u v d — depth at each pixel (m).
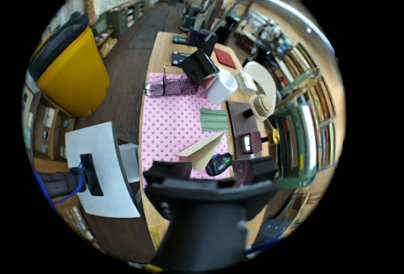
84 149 0.271
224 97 0.388
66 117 0.791
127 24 1.773
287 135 1.583
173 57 0.486
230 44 2.855
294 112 1.224
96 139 0.307
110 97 1.222
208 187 0.056
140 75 1.474
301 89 0.912
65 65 0.364
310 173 0.532
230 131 0.422
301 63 1.562
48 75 0.217
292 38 1.576
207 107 0.437
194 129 0.385
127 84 1.363
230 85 0.398
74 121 0.858
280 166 1.468
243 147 0.374
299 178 0.718
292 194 1.050
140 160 0.299
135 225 0.622
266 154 0.426
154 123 0.358
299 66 1.710
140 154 0.307
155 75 0.439
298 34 1.130
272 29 2.111
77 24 0.247
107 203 0.211
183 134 0.368
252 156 0.337
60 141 0.642
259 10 2.517
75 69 0.508
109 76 1.337
